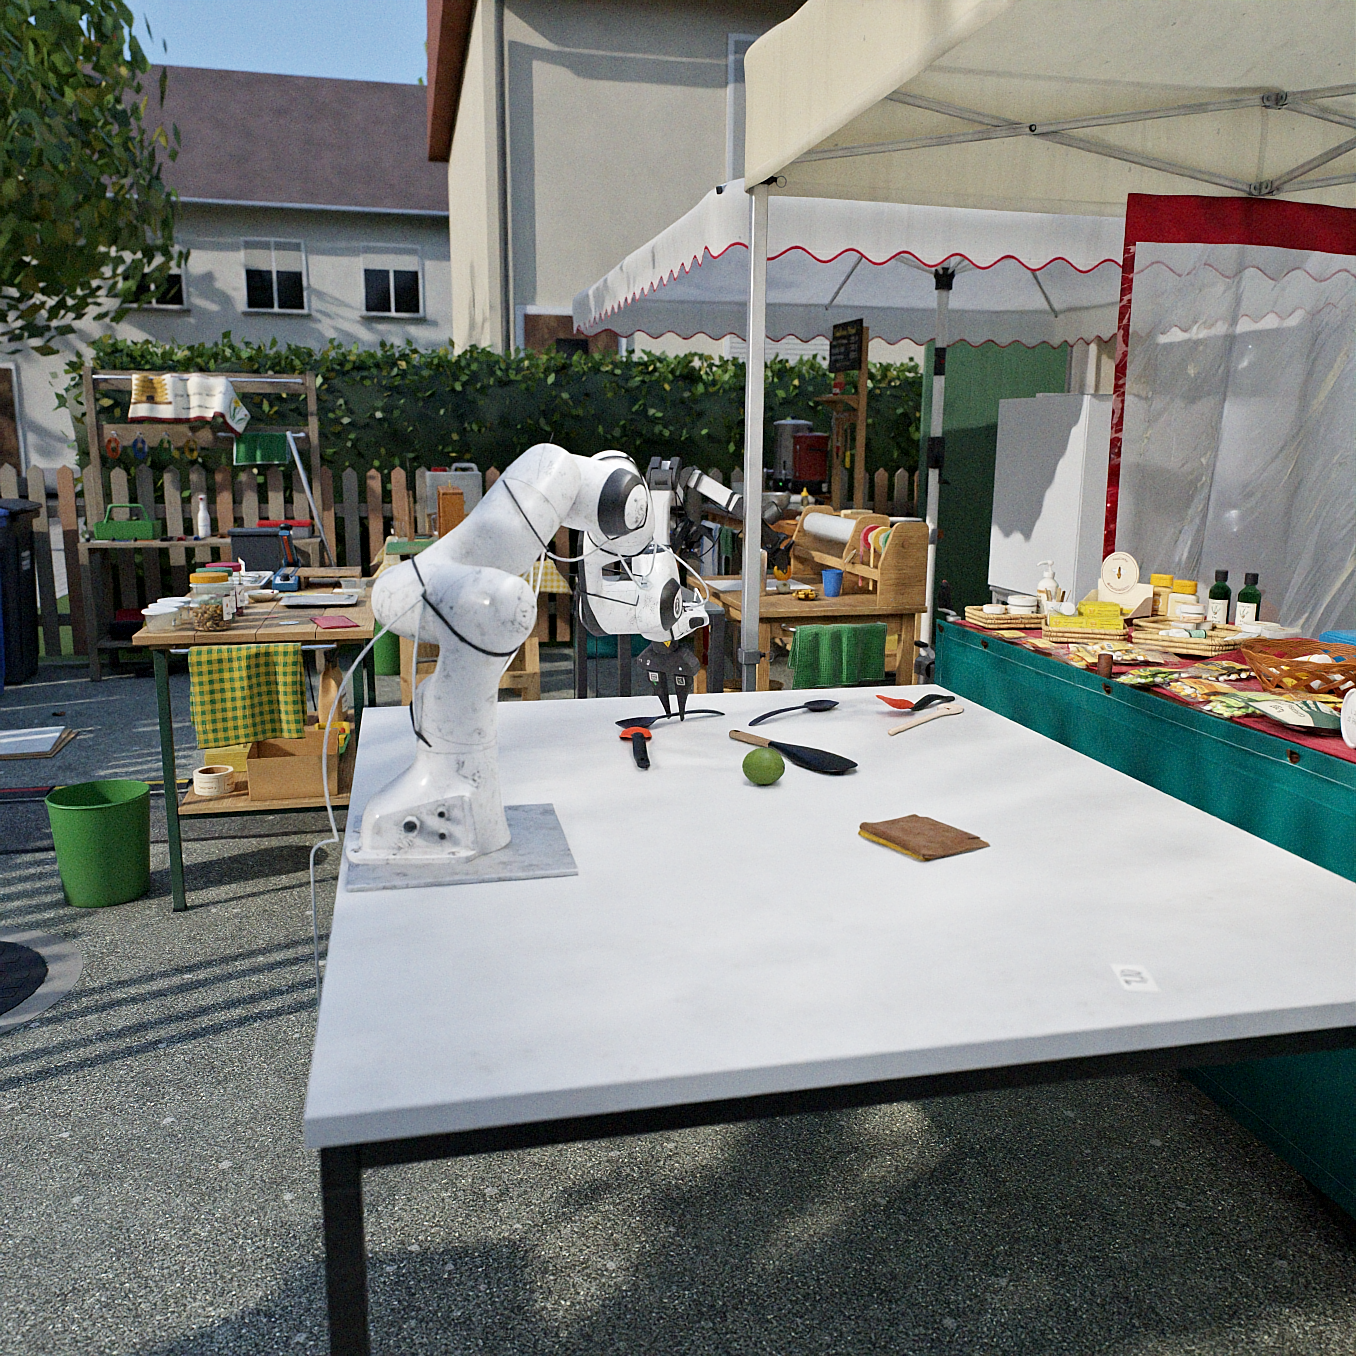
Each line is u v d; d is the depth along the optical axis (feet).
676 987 4.126
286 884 11.467
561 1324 5.858
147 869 11.198
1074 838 5.696
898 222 11.638
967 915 4.769
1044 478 14.249
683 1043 3.749
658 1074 3.567
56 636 21.864
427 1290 6.082
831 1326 5.861
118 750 16.185
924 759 7.058
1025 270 20.936
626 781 6.557
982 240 11.886
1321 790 6.329
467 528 5.342
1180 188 10.848
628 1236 6.496
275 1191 6.859
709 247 11.452
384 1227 6.556
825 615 11.595
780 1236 6.508
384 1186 6.909
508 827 5.686
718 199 11.235
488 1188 6.896
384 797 5.292
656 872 5.202
